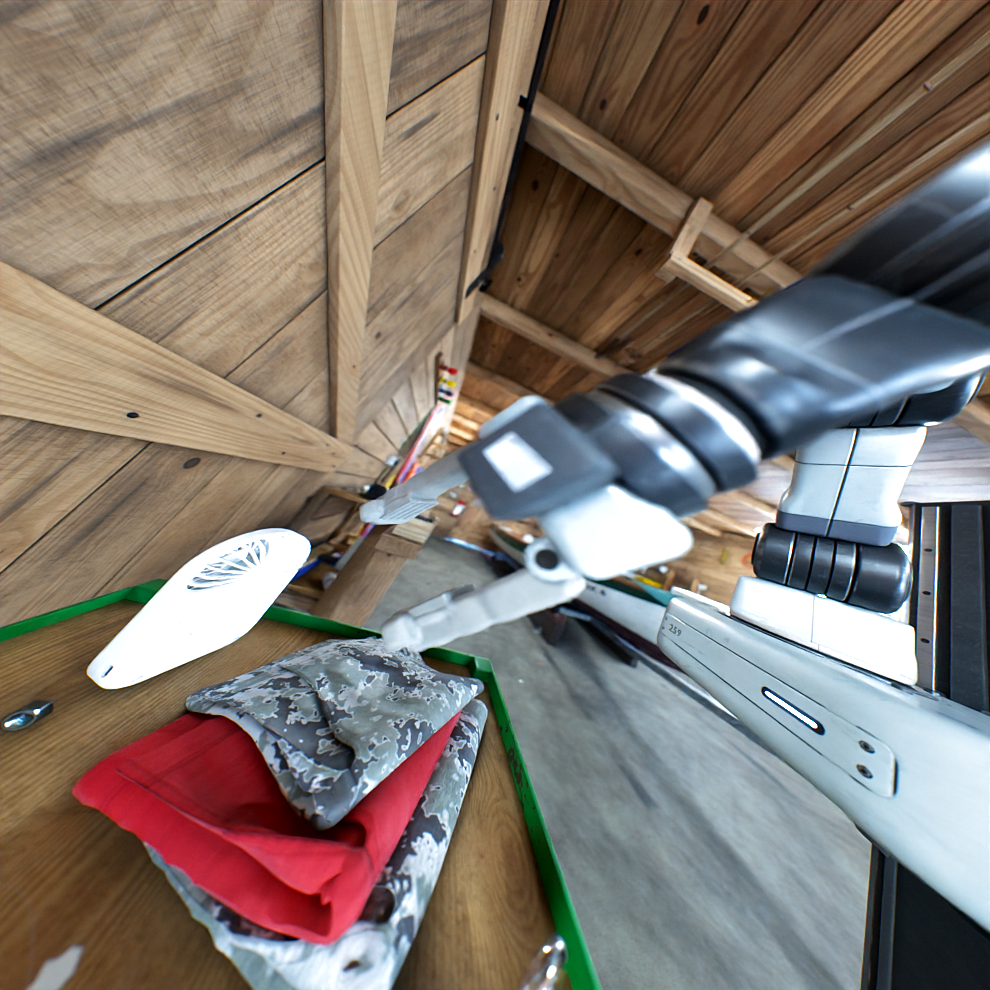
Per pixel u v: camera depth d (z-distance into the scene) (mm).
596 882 637
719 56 504
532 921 126
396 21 246
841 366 53
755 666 174
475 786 178
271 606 271
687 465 61
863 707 126
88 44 136
